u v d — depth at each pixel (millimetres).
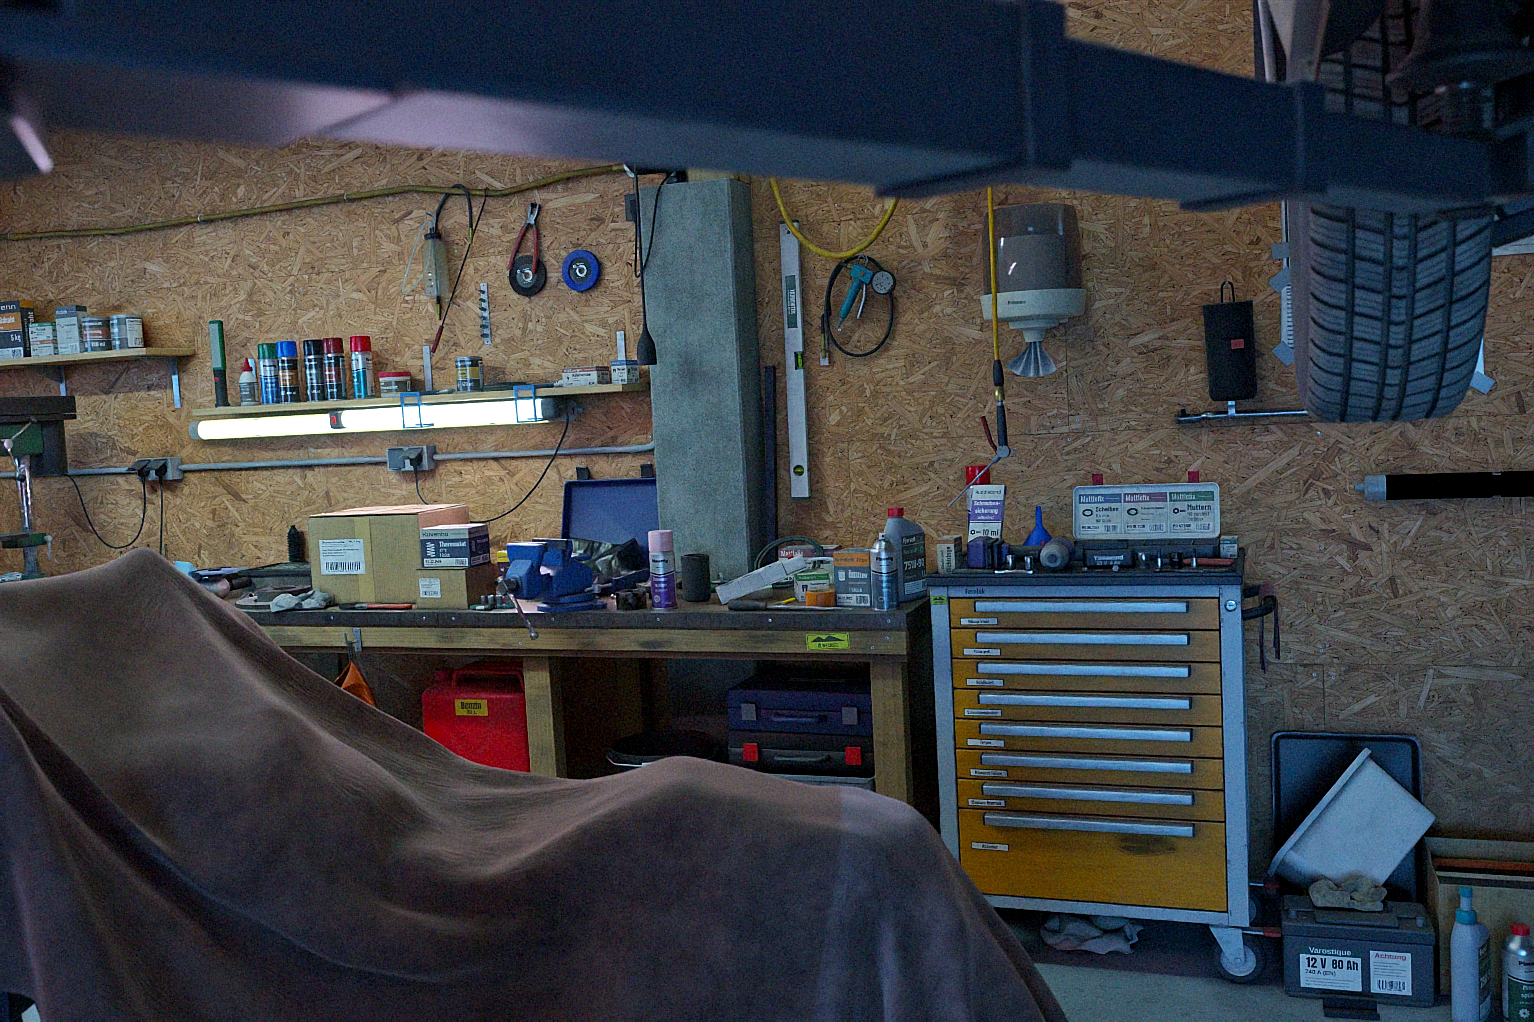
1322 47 1294
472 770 2184
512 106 613
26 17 465
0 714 1597
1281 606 3581
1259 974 3149
